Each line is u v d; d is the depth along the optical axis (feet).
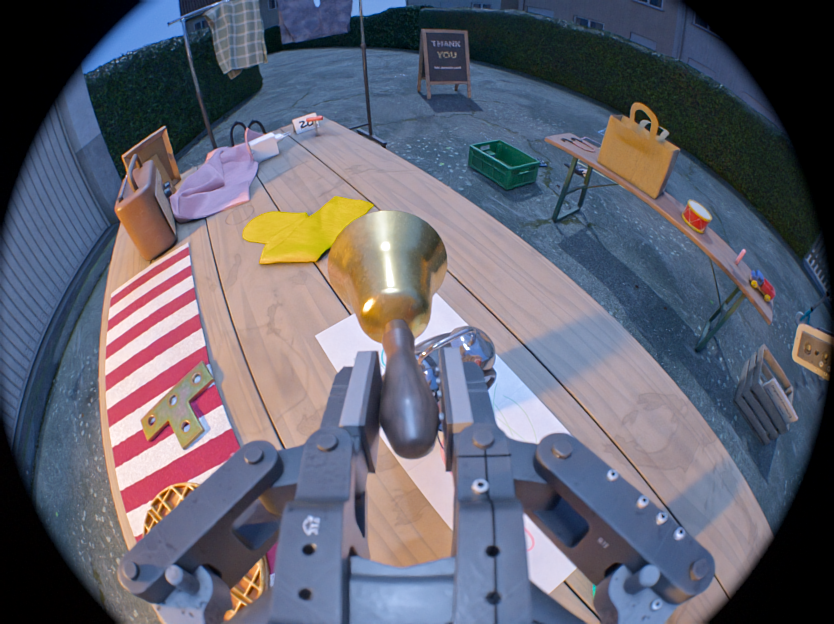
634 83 10.590
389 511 0.911
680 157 9.432
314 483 0.205
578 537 0.198
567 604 0.662
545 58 14.067
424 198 1.861
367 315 0.460
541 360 1.219
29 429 2.758
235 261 1.597
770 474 2.270
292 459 0.242
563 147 4.514
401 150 7.406
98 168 5.317
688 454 0.910
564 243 5.265
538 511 0.231
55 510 2.021
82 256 5.738
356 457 0.245
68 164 4.179
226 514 0.175
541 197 6.133
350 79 13.778
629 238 5.454
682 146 10.508
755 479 2.355
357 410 0.276
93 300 4.876
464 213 1.768
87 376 3.726
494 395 1.138
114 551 2.088
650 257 5.144
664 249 5.325
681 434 0.968
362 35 5.269
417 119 8.896
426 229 0.550
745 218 7.026
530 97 11.547
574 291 1.423
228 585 0.169
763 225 7.098
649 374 1.148
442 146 7.539
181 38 6.717
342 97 11.201
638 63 9.475
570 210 5.760
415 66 15.828
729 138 7.529
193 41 7.400
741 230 6.378
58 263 4.701
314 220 1.743
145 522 0.731
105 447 0.936
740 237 6.091
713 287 4.722
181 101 8.621
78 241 5.459
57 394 3.411
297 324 1.340
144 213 1.417
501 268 1.509
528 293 1.417
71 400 3.393
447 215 1.756
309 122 2.688
